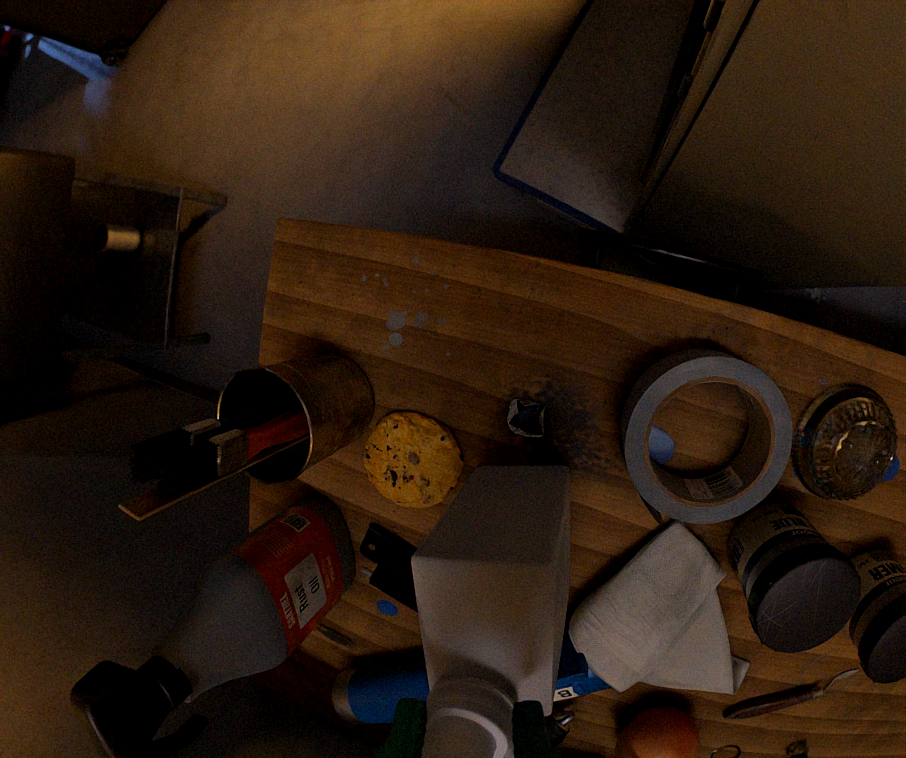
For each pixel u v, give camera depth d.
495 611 0.192
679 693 0.333
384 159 1.260
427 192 1.240
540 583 0.190
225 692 0.485
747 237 0.456
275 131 1.352
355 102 1.258
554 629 0.201
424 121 1.208
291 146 1.343
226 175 1.434
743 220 0.416
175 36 1.430
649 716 0.313
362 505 0.393
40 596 0.508
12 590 0.489
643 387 0.277
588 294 0.312
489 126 1.159
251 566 0.290
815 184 0.252
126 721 0.174
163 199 1.271
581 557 0.342
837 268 0.353
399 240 0.346
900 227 0.212
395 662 0.400
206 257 1.507
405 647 0.408
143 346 1.269
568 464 0.334
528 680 0.188
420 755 0.139
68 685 0.394
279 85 1.323
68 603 0.522
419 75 1.188
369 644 0.421
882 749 0.266
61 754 0.299
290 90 1.314
